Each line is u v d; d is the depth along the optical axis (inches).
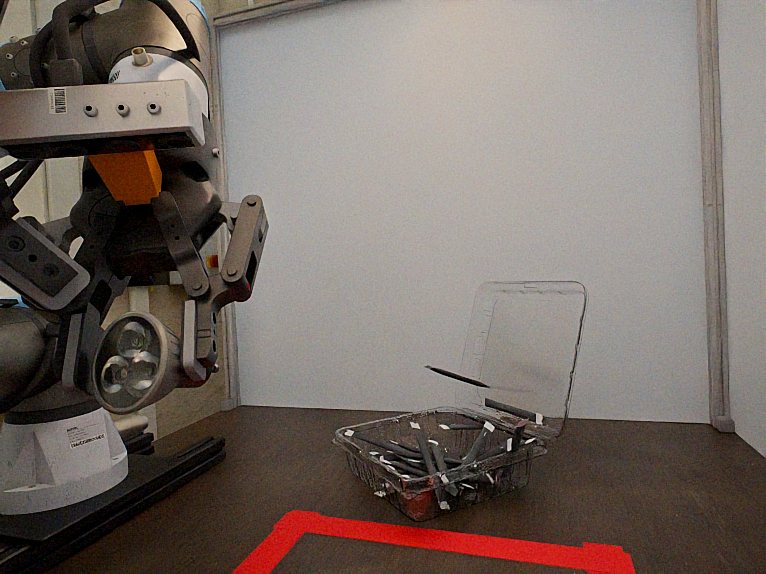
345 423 31.74
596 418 30.04
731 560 15.47
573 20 29.52
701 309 28.12
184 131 9.01
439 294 32.65
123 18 13.15
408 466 20.29
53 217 38.04
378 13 33.12
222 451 26.29
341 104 34.18
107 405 9.06
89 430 19.70
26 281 7.99
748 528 17.23
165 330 9.11
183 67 12.63
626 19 28.67
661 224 28.56
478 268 31.81
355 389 34.73
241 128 36.63
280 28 35.34
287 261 35.93
